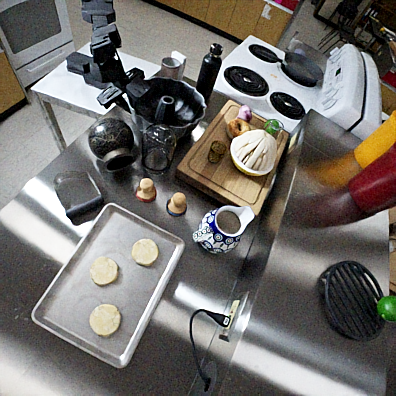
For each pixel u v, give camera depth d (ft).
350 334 1.361
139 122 2.185
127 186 2.081
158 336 1.571
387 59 6.864
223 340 1.452
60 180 1.907
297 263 1.586
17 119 5.475
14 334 1.348
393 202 1.759
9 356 1.285
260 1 8.288
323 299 1.499
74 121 5.873
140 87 1.697
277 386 1.177
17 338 1.343
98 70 3.023
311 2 18.168
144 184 1.903
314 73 4.016
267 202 2.356
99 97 1.832
